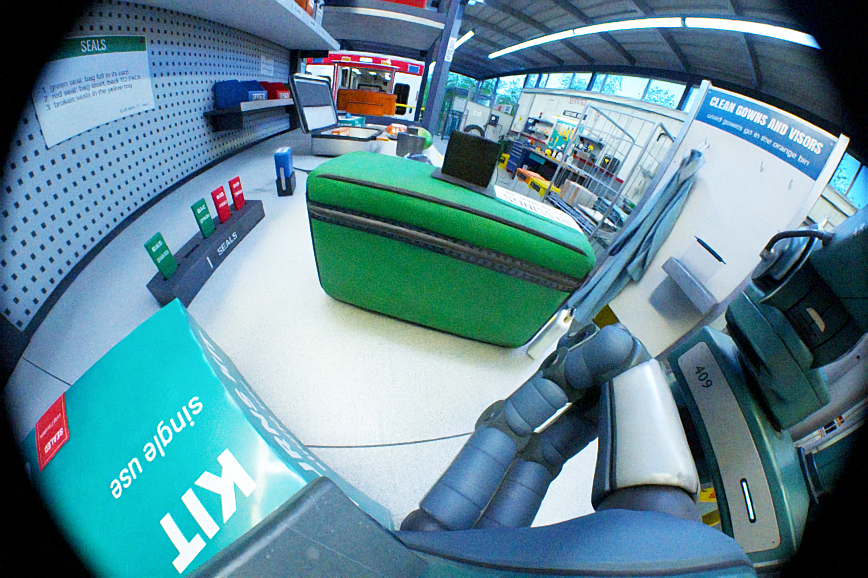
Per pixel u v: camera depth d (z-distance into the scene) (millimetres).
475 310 153
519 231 111
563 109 3744
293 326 157
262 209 243
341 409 125
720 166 462
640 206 928
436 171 125
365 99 1037
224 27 208
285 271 195
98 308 80
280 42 441
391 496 94
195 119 275
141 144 160
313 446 103
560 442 55
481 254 119
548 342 168
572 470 118
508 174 5362
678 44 939
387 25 678
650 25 792
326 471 80
